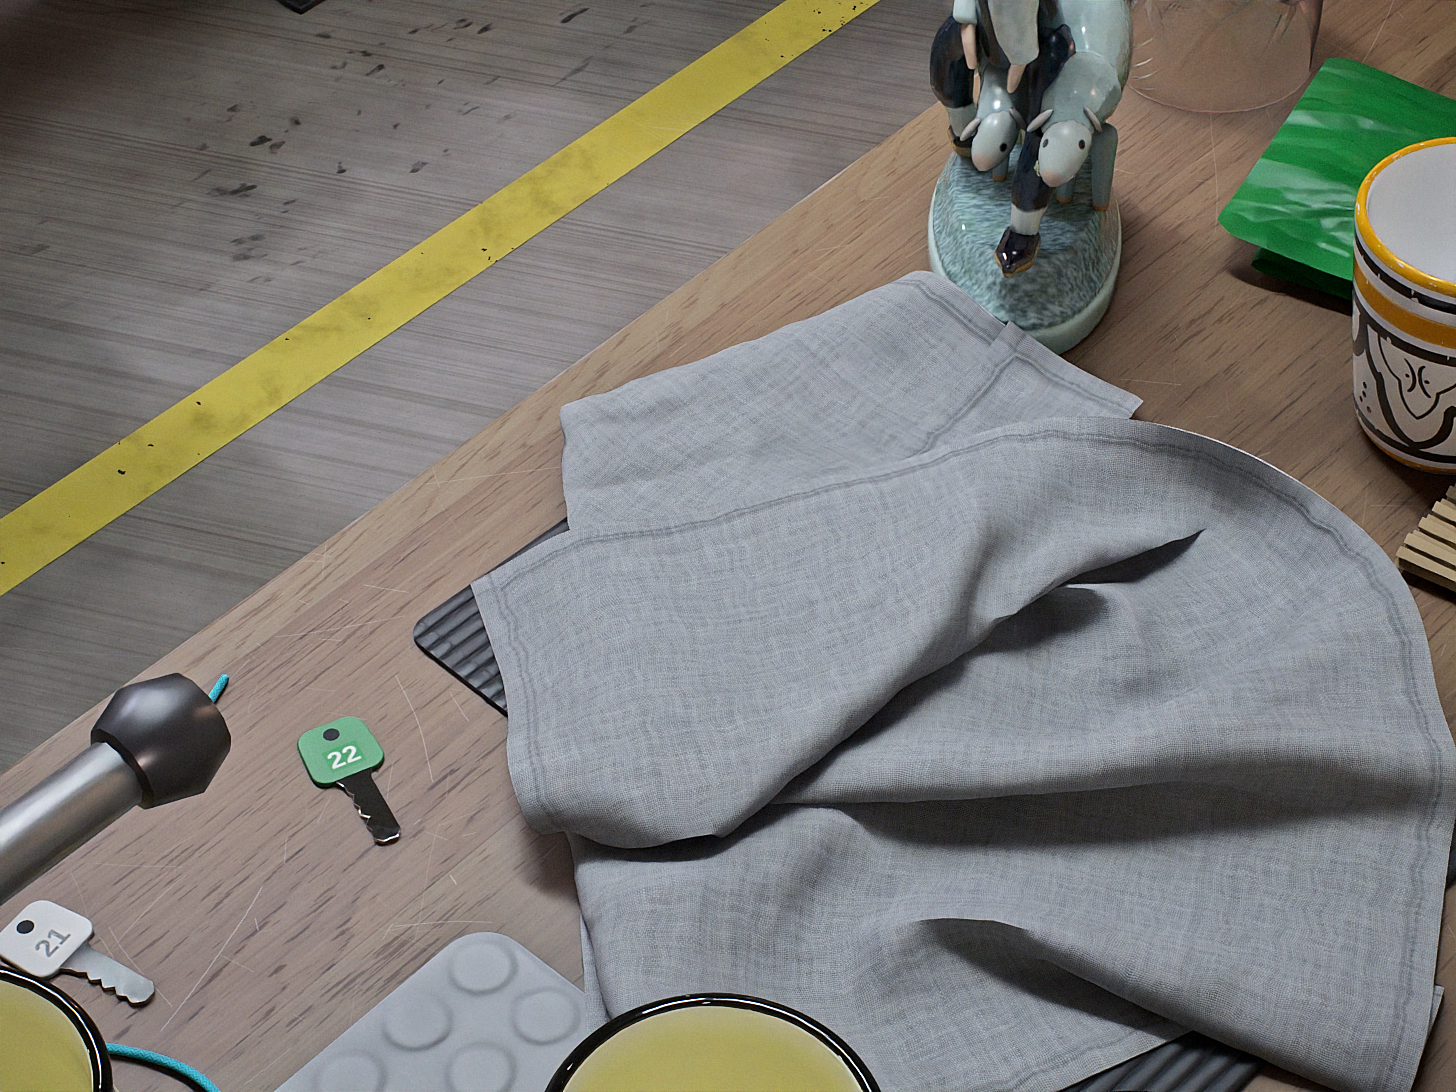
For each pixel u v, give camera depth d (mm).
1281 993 811
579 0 2554
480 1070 811
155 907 858
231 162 2400
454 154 2405
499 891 860
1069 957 816
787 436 984
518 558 941
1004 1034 819
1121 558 928
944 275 1033
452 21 2534
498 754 897
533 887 861
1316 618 907
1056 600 926
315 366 2224
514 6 2549
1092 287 1019
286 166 2396
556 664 898
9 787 891
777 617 905
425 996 829
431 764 895
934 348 1015
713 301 1044
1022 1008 825
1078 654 916
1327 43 1147
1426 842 865
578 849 859
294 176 2387
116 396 2204
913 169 1096
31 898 861
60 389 2210
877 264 1058
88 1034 686
